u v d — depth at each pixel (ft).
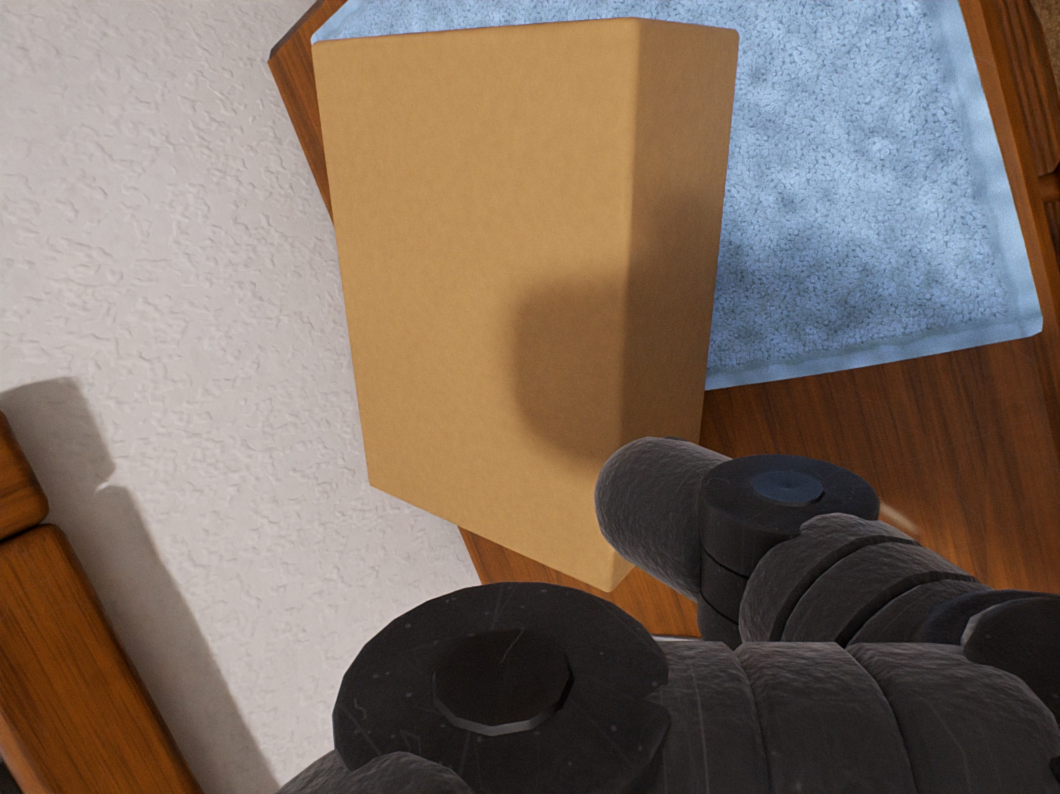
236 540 1.189
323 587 1.295
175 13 1.248
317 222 1.409
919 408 0.832
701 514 0.323
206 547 1.150
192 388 1.173
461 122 0.747
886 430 0.866
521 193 0.735
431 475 1.012
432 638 0.167
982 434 0.799
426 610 0.177
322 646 1.275
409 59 0.758
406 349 0.942
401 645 0.165
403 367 0.959
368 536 1.385
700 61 0.714
